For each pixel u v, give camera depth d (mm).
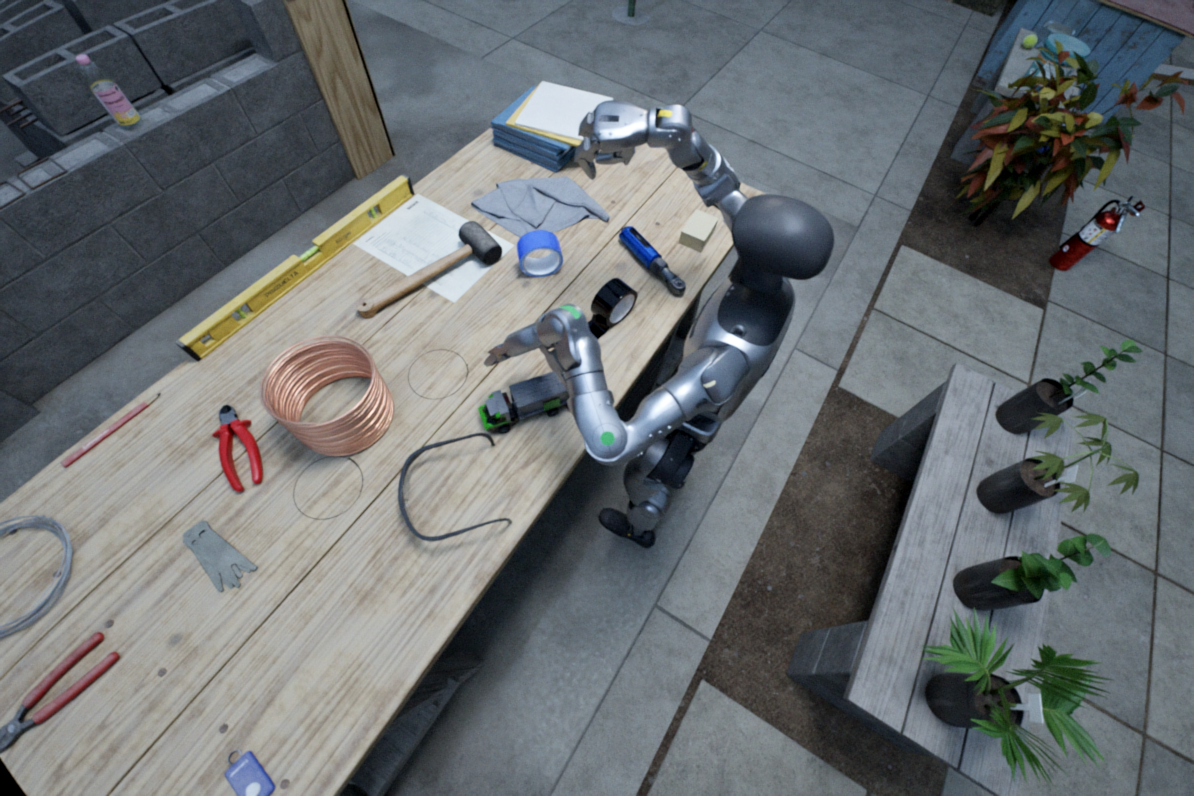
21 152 2420
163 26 1874
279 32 1888
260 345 1031
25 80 1644
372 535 867
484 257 1146
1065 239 2714
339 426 846
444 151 2660
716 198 969
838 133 3029
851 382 2136
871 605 1697
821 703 1541
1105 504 1946
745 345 800
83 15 1945
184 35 1941
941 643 1234
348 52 2126
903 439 1788
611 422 754
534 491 929
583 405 754
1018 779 1105
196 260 2046
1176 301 2545
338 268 1145
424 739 1418
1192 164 3191
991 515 1412
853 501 1877
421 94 2890
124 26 1833
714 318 832
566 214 1285
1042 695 989
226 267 2175
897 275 2470
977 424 1559
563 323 760
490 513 902
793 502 1857
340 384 1003
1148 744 1543
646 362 1087
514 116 1326
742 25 3590
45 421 1777
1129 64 2967
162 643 762
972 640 1048
